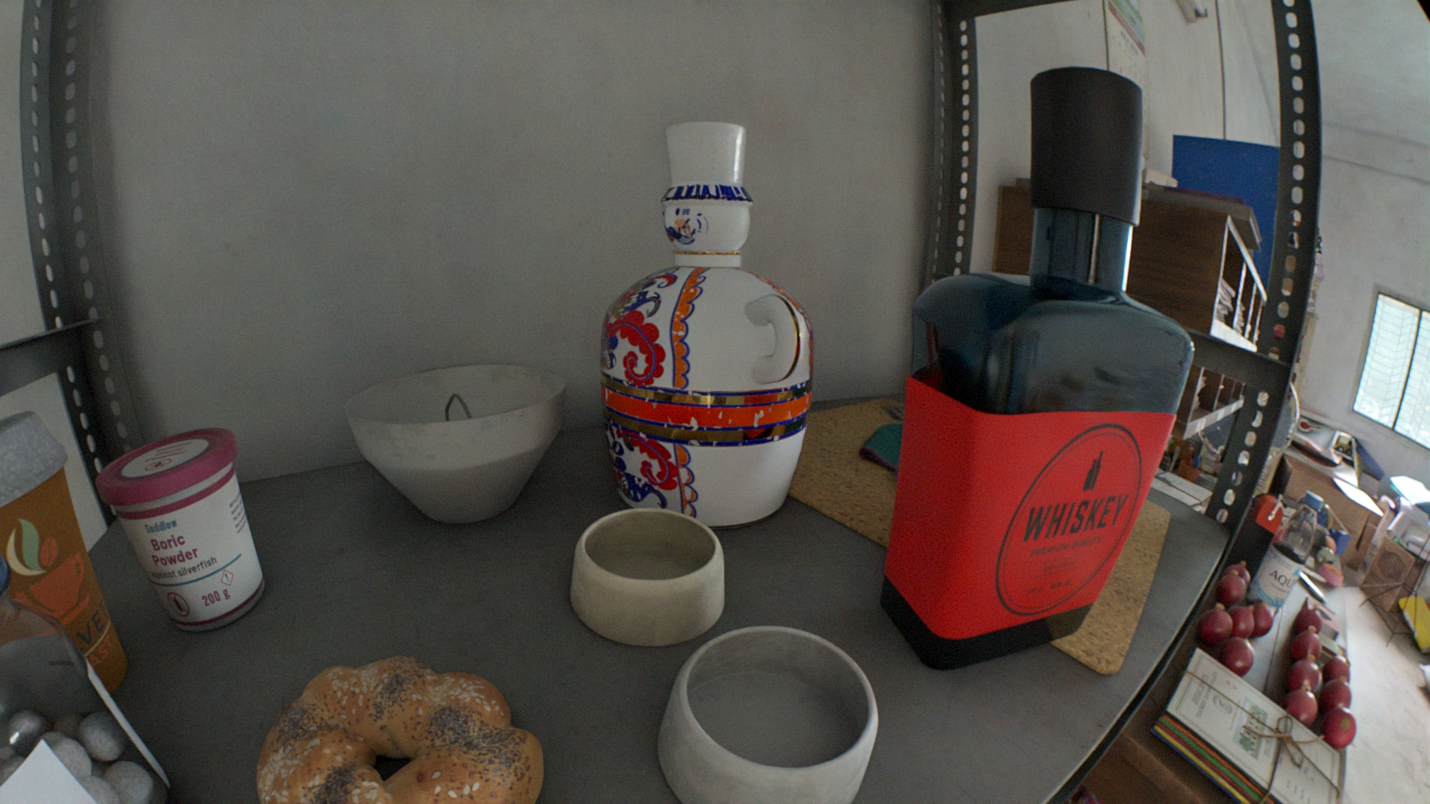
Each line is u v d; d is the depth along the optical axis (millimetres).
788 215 458
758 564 260
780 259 477
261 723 166
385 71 299
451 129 337
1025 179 496
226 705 172
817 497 321
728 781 126
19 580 123
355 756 135
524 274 408
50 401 299
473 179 361
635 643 208
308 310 361
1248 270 371
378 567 264
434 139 337
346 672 158
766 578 249
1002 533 147
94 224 250
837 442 411
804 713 166
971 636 170
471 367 355
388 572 260
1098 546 155
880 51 401
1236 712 325
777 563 260
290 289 349
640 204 411
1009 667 177
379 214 349
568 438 433
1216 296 294
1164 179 397
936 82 413
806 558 263
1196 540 243
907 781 139
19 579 123
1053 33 441
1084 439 131
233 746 154
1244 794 249
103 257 264
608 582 204
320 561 269
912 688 176
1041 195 122
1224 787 277
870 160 457
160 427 350
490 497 289
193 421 359
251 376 364
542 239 400
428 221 364
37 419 135
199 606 203
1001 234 551
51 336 242
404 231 361
